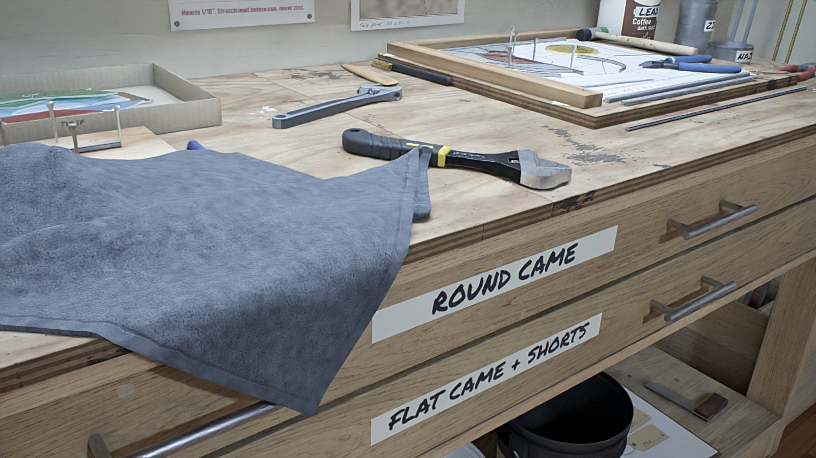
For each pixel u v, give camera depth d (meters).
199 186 0.595
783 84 1.168
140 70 0.999
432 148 0.728
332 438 0.648
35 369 0.402
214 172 0.628
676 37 1.479
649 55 1.311
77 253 0.472
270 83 1.065
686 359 1.804
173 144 0.770
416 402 0.706
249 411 0.519
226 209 0.536
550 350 0.830
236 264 0.499
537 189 0.680
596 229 0.797
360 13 1.222
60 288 0.457
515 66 1.140
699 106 1.026
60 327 0.420
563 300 0.808
